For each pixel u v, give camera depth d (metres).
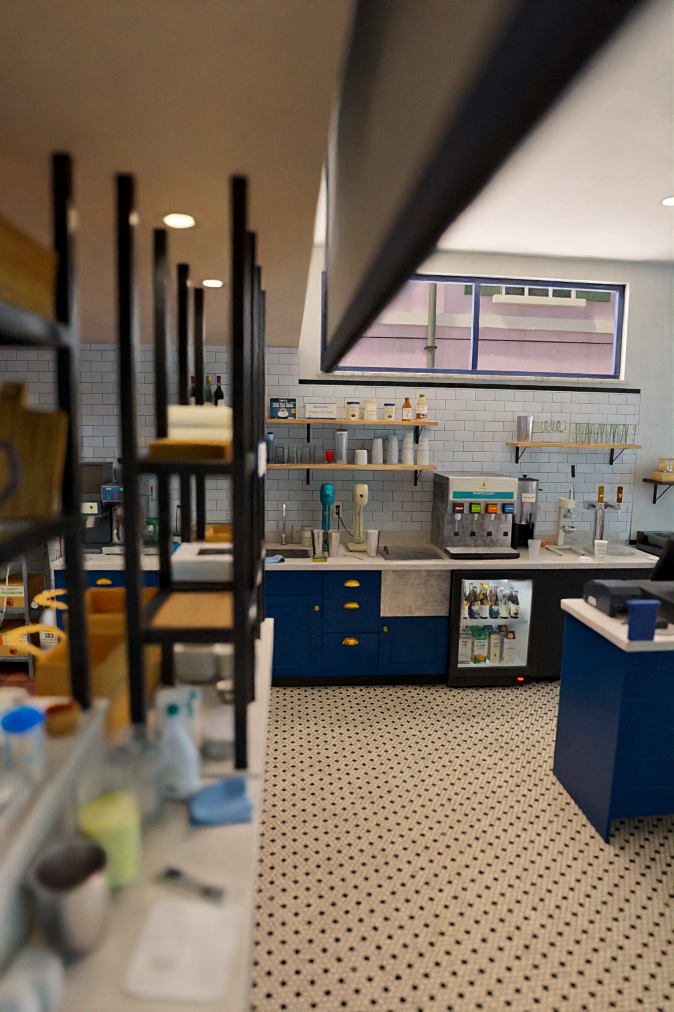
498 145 0.386
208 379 4.212
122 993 0.880
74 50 0.846
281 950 1.977
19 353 4.218
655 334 4.549
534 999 1.791
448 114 0.478
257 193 1.420
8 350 4.210
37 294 1.145
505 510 4.108
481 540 4.244
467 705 3.837
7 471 1.198
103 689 1.516
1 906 0.876
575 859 2.427
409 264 0.690
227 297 2.634
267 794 2.868
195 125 1.084
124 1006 0.858
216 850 1.213
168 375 1.752
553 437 4.596
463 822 2.674
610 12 0.251
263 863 2.398
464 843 2.533
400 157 0.731
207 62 0.883
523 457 4.599
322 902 2.197
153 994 0.879
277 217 1.590
